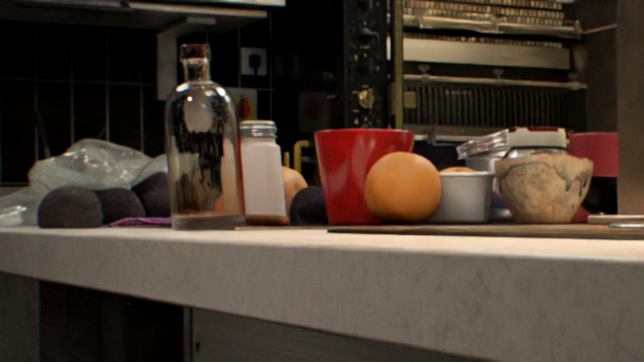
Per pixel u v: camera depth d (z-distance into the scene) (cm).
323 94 385.0
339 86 374.8
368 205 122.1
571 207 125.8
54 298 116.0
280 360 71.9
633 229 68.1
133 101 401.3
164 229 124.2
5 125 383.7
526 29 446.5
